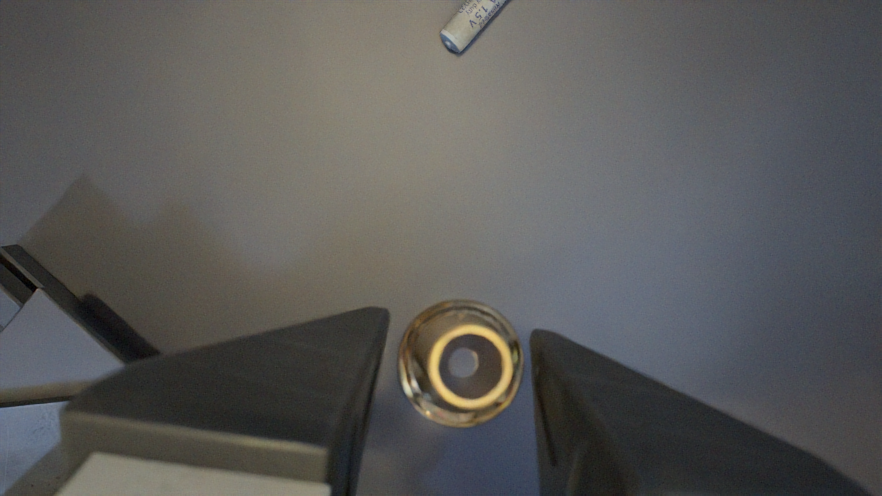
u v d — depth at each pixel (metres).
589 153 0.316
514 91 0.312
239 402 0.058
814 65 0.313
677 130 0.316
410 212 0.318
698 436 0.067
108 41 0.306
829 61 0.313
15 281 0.289
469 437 0.331
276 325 0.323
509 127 0.314
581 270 0.322
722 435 0.068
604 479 0.061
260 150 0.313
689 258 0.323
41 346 0.275
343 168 0.315
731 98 0.314
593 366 0.092
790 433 0.334
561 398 0.084
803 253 0.323
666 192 0.319
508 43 0.310
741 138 0.317
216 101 0.310
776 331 0.328
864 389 0.332
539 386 0.103
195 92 0.310
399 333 0.324
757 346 0.328
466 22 0.294
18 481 0.272
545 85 0.312
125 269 0.319
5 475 0.272
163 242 0.317
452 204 0.318
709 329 0.327
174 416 0.054
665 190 0.319
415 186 0.316
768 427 0.333
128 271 0.319
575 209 0.319
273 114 0.312
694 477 0.056
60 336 0.275
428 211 0.318
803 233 0.322
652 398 0.079
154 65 0.308
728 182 0.319
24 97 0.308
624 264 0.322
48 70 0.307
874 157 0.319
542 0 0.308
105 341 0.280
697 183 0.319
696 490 0.054
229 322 0.322
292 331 0.087
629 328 0.326
